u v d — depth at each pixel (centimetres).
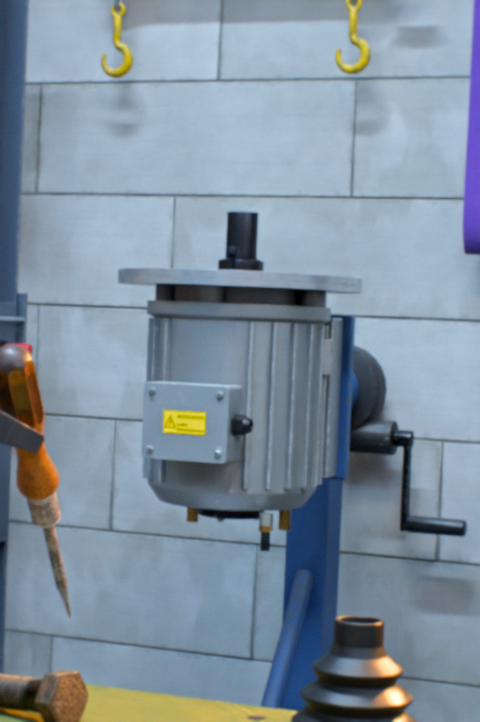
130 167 298.5
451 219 277.1
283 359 224.6
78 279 302.3
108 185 300.1
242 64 290.6
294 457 226.6
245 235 232.1
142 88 297.5
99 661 301.3
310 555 265.7
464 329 276.5
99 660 301.3
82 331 302.0
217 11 292.1
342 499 284.3
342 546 284.3
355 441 273.7
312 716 108.8
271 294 226.6
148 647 297.9
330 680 108.5
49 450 304.7
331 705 107.3
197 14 293.5
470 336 276.1
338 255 284.3
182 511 295.2
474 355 275.9
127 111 298.6
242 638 291.1
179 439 218.7
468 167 266.5
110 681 300.5
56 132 303.9
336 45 284.3
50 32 304.1
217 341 223.1
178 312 224.5
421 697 279.5
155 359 229.5
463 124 276.2
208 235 293.1
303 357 227.0
